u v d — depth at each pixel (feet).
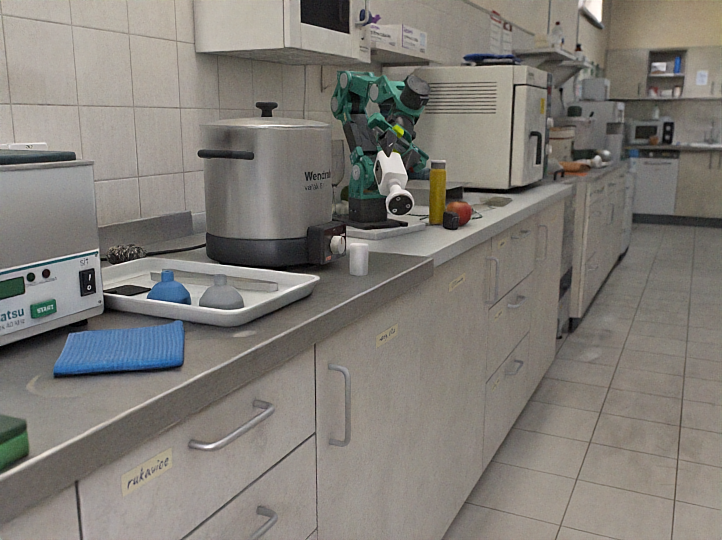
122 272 3.947
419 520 5.365
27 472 1.856
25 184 2.695
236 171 4.028
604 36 25.954
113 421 2.127
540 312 9.088
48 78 4.246
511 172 8.526
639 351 11.822
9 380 2.440
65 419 2.125
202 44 5.371
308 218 4.172
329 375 3.602
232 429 2.852
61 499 2.078
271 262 4.116
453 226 5.777
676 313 14.156
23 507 1.855
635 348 11.977
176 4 5.194
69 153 2.908
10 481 1.811
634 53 25.988
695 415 9.264
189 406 2.450
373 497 4.301
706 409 9.457
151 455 2.421
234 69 5.902
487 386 6.904
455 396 5.932
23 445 1.876
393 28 7.321
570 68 17.296
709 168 24.804
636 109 27.306
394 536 4.705
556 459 8.051
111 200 4.795
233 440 2.656
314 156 4.135
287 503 3.327
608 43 27.142
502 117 8.436
